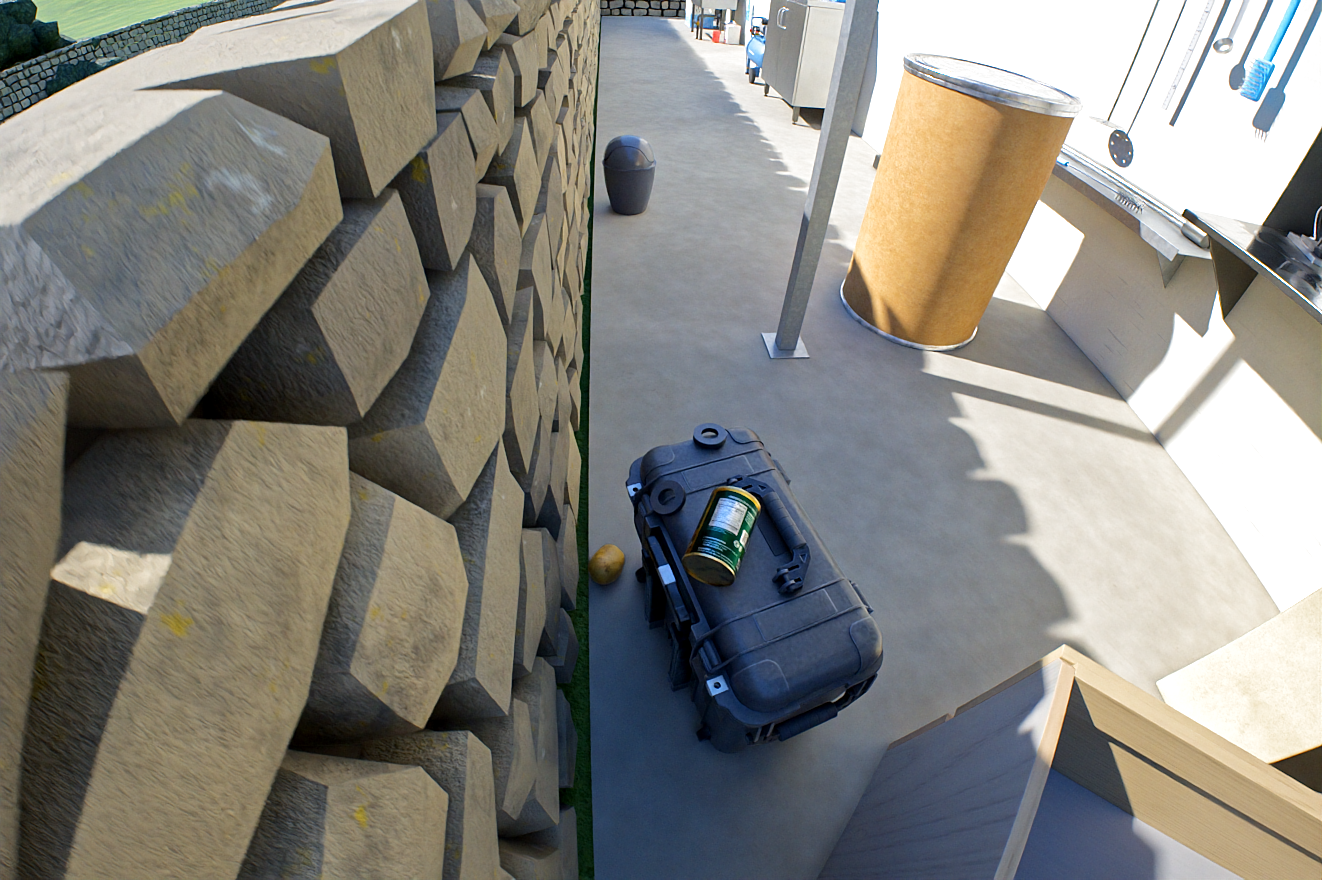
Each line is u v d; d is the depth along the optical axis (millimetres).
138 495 156
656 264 2178
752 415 1580
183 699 132
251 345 234
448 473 413
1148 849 546
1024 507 1366
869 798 838
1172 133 1377
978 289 1668
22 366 116
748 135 3516
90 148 131
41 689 101
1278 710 693
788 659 670
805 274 1578
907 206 1576
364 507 307
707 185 2811
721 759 934
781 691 643
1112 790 585
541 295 906
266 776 168
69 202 116
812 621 707
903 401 1651
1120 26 1474
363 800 221
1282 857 424
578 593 1209
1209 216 1082
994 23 2133
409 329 363
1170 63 1319
